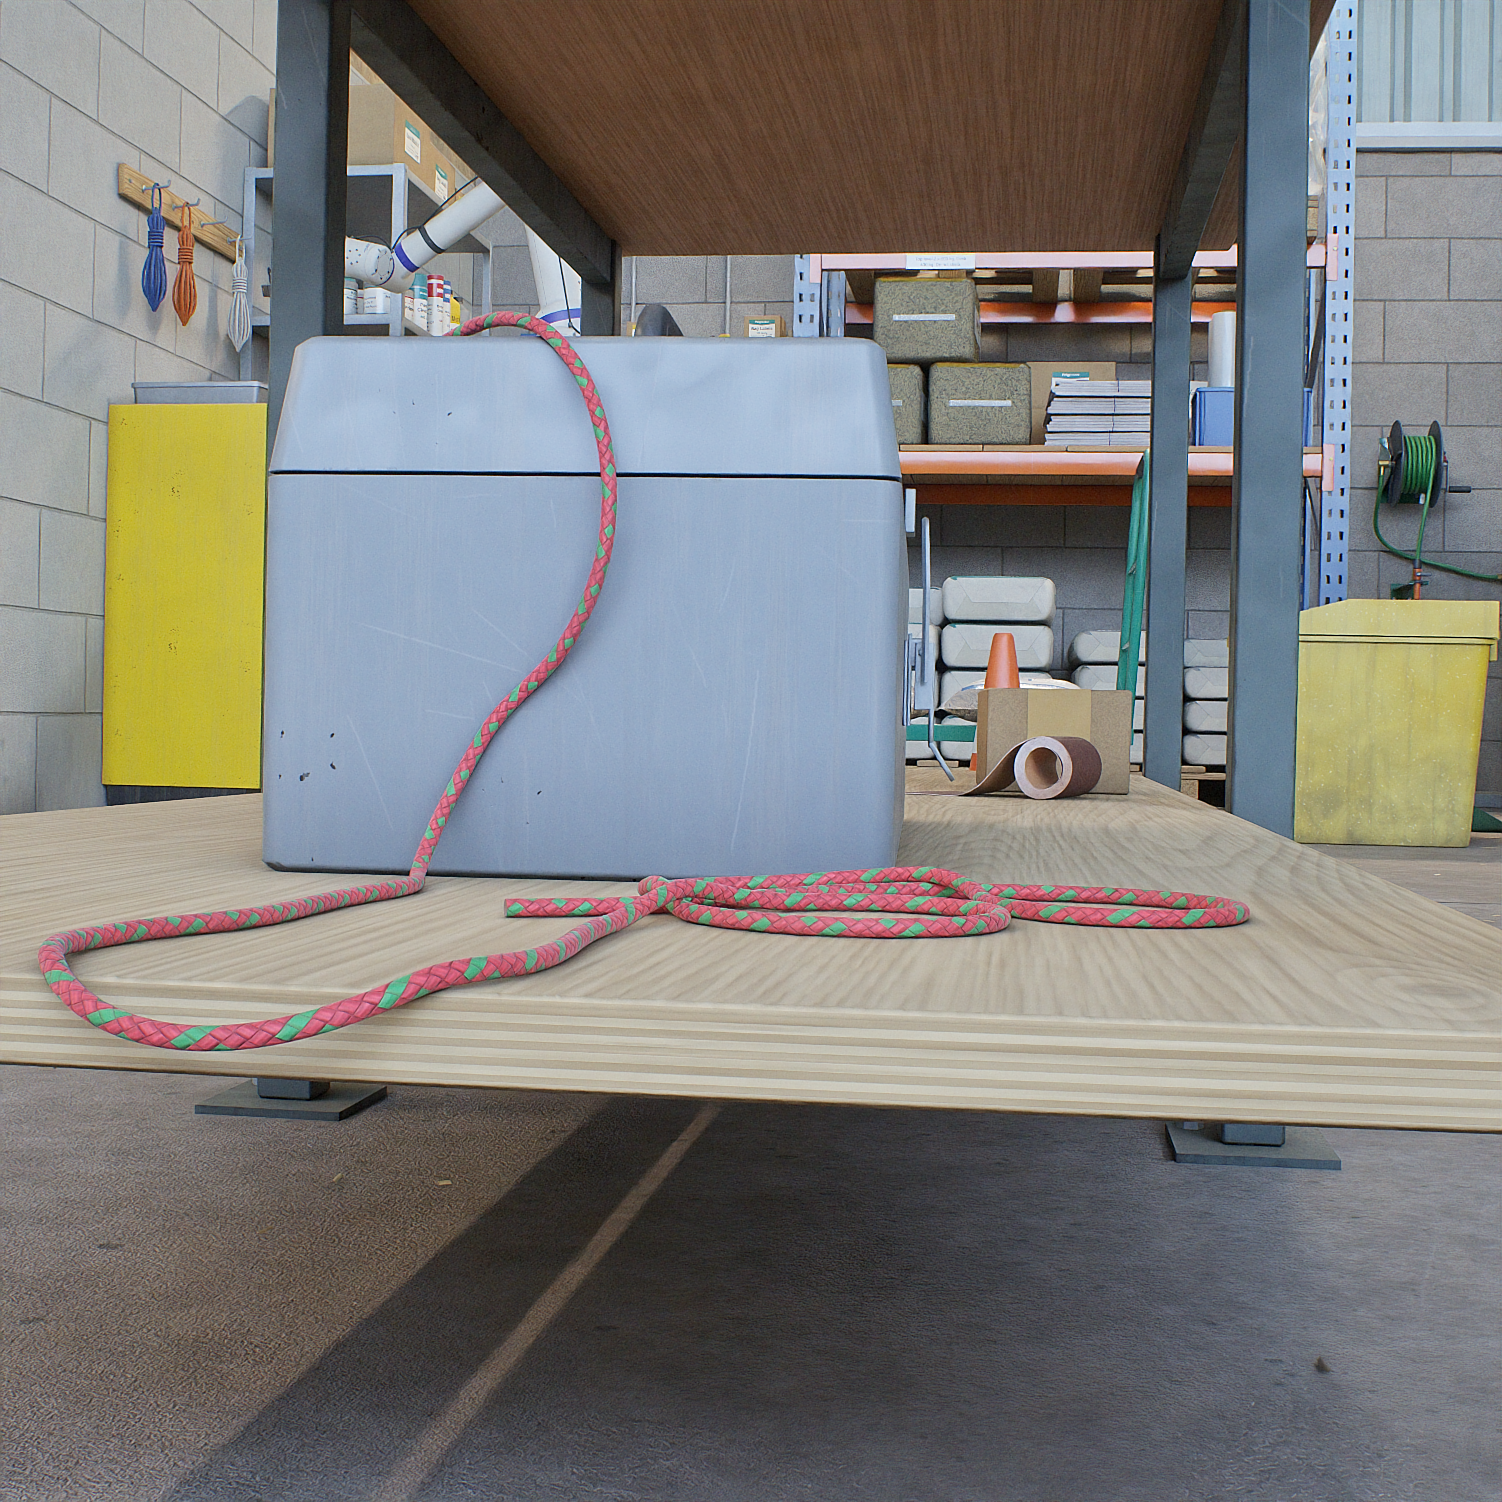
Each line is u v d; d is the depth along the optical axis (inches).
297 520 24.49
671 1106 54.44
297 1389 30.88
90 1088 54.96
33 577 186.83
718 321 325.61
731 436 24.09
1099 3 58.07
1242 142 49.56
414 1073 14.38
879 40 61.77
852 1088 13.95
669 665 24.14
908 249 89.25
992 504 311.84
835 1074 13.96
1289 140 48.90
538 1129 51.00
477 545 24.31
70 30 190.52
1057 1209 43.61
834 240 87.88
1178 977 16.04
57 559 191.43
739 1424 29.81
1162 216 82.35
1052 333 318.31
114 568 201.02
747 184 78.93
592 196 81.22
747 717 24.07
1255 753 49.26
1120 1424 30.09
